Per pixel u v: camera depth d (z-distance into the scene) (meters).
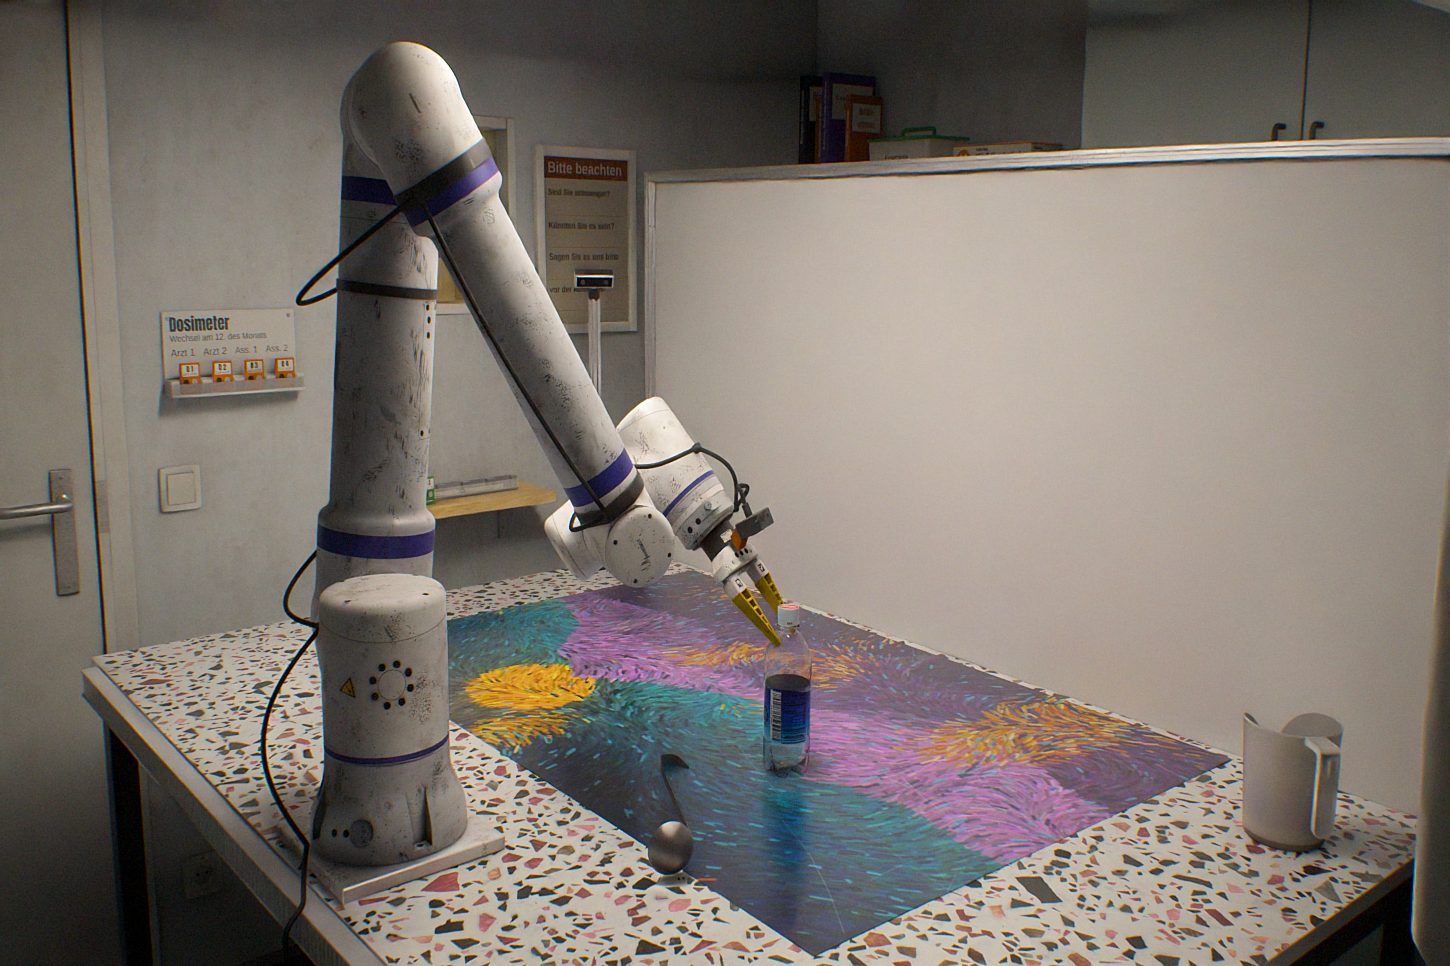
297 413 2.856
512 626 2.609
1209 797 1.870
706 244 2.931
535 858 1.662
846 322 2.601
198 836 2.839
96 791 2.693
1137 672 2.147
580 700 2.206
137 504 2.669
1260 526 1.955
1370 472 1.819
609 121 3.270
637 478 1.746
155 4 2.565
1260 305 1.923
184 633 2.763
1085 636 2.221
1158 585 2.101
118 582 2.659
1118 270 2.104
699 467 1.902
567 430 1.684
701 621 2.653
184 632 2.763
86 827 2.689
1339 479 1.855
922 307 2.438
